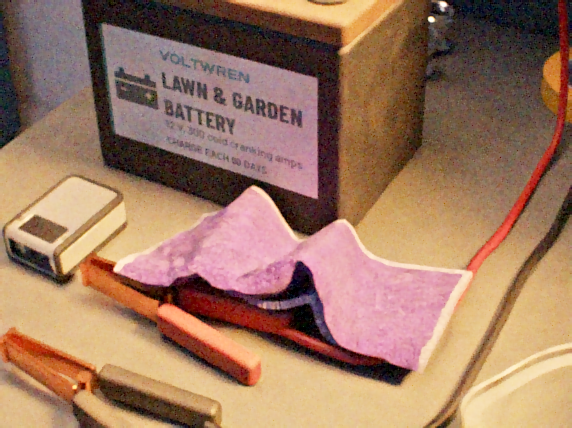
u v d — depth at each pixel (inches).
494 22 34.46
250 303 21.98
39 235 23.59
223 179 25.48
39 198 24.69
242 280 20.99
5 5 48.07
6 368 21.40
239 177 25.14
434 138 28.53
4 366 21.44
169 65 24.18
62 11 46.22
